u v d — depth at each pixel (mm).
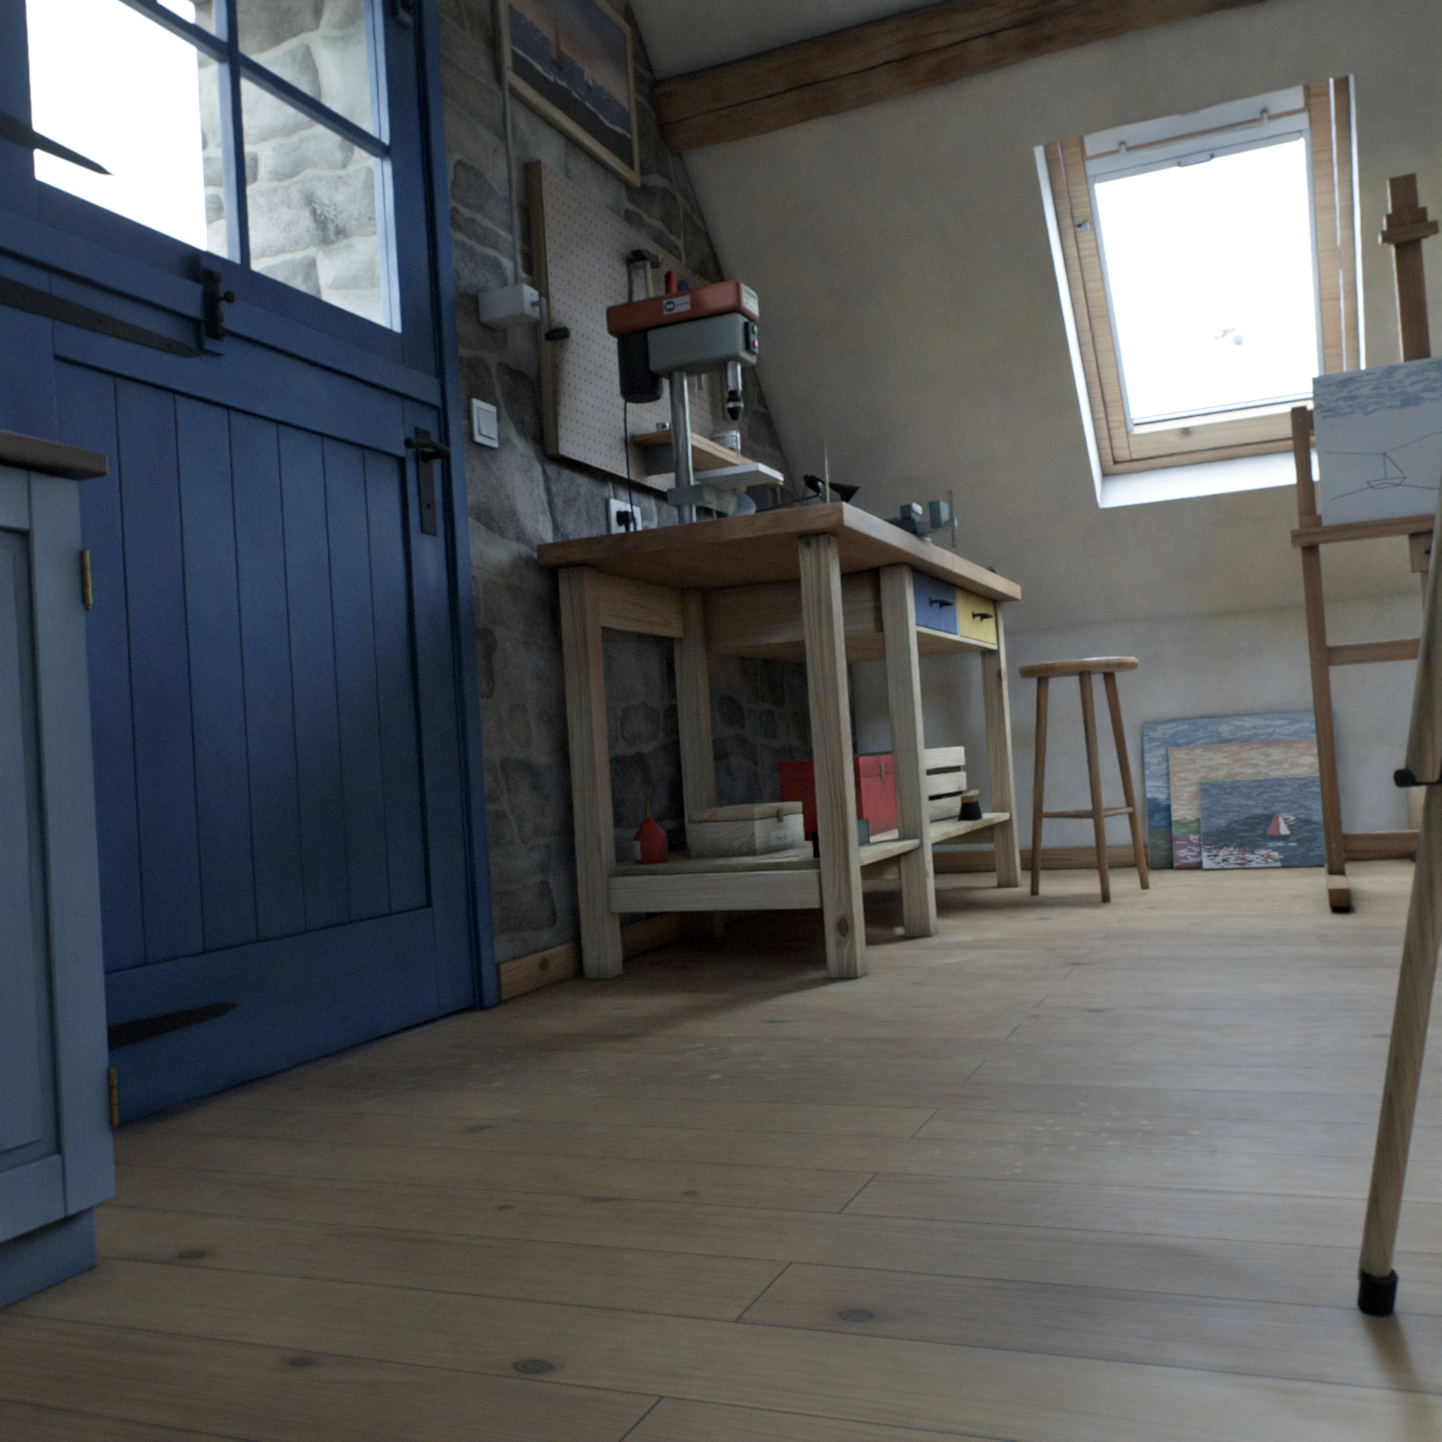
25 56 1758
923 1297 1064
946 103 3464
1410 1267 1059
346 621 2282
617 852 3082
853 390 4084
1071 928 3077
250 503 2093
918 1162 1412
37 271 1751
